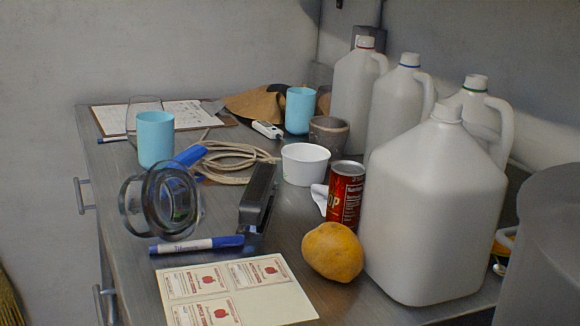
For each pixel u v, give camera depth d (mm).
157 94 1458
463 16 1044
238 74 1535
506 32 952
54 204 1457
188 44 1441
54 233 1489
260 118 1286
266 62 1557
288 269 750
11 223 1428
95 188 935
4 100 1305
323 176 1022
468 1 1028
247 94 1443
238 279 718
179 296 675
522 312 420
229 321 639
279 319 651
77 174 1452
